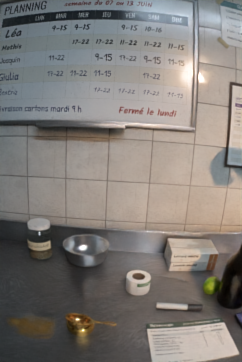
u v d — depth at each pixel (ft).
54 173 3.141
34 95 2.896
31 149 3.073
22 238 3.256
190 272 2.820
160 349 1.679
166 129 2.958
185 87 2.847
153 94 2.879
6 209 3.269
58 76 2.840
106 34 2.708
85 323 1.786
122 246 3.247
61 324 1.912
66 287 2.441
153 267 2.923
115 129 3.004
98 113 2.944
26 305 2.083
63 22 2.666
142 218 3.258
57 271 2.709
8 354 1.475
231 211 3.219
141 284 2.363
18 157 3.099
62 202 3.228
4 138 3.043
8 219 3.233
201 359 1.545
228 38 2.676
